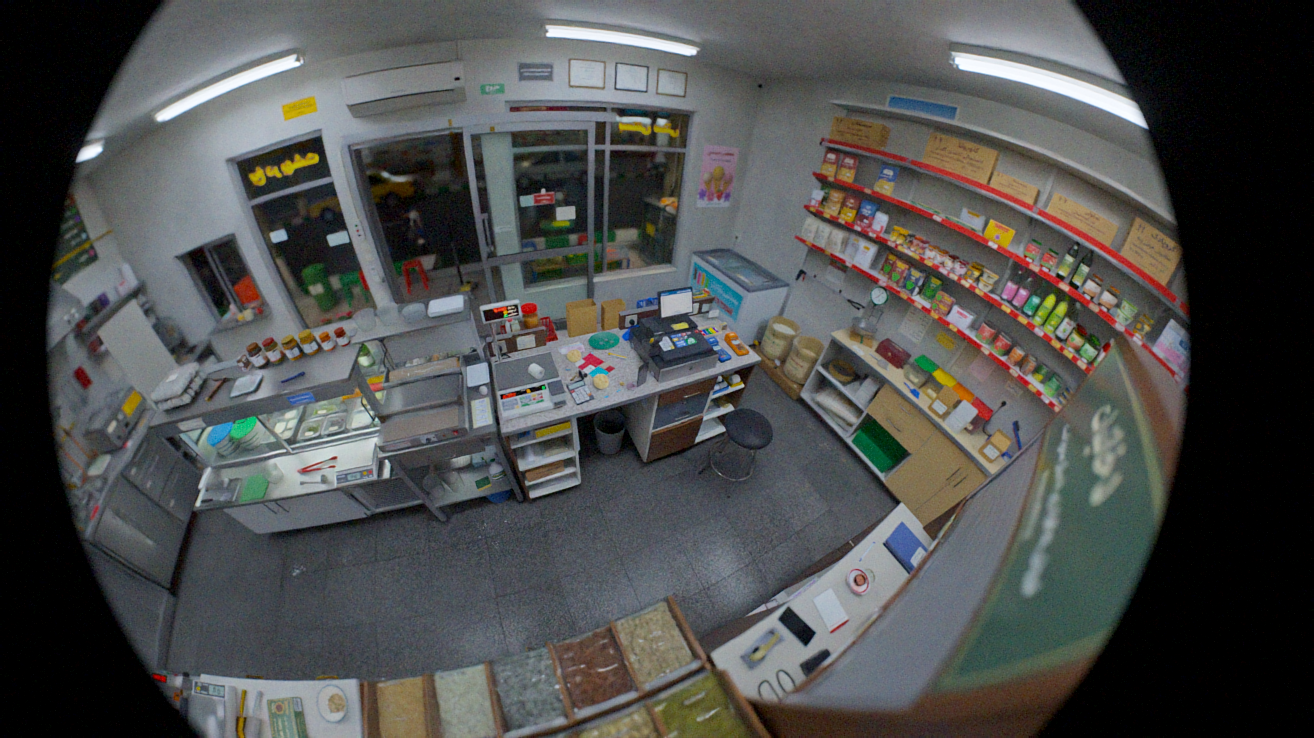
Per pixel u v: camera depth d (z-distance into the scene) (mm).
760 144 3014
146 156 852
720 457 2409
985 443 1341
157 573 728
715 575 1697
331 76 1446
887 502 2000
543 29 1564
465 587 1555
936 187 1580
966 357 1645
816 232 2542
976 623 250
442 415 1425
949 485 1541
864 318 2440
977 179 1197
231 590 1069
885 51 1117
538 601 1546
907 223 1870
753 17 1220
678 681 733
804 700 419
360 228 2174
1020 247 1140
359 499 1604
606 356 1962
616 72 2247
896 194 1883
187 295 1610
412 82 1627
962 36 614
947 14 539
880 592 862
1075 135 621
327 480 1283
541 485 2046
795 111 2478
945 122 1220
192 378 1005
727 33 1556
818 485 2179
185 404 907
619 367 1886
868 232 1992
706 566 1745
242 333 2095
